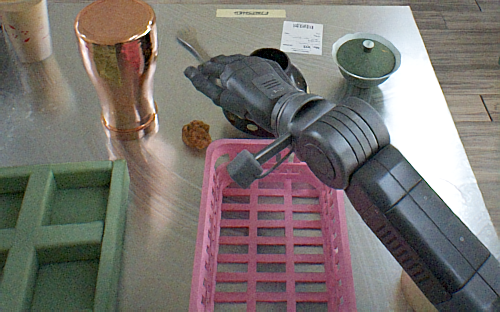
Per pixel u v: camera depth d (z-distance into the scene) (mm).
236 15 1058
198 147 798
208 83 683
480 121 2042
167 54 962
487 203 1767
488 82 2209
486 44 2396
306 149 563
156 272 660
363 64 876
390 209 515
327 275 661
